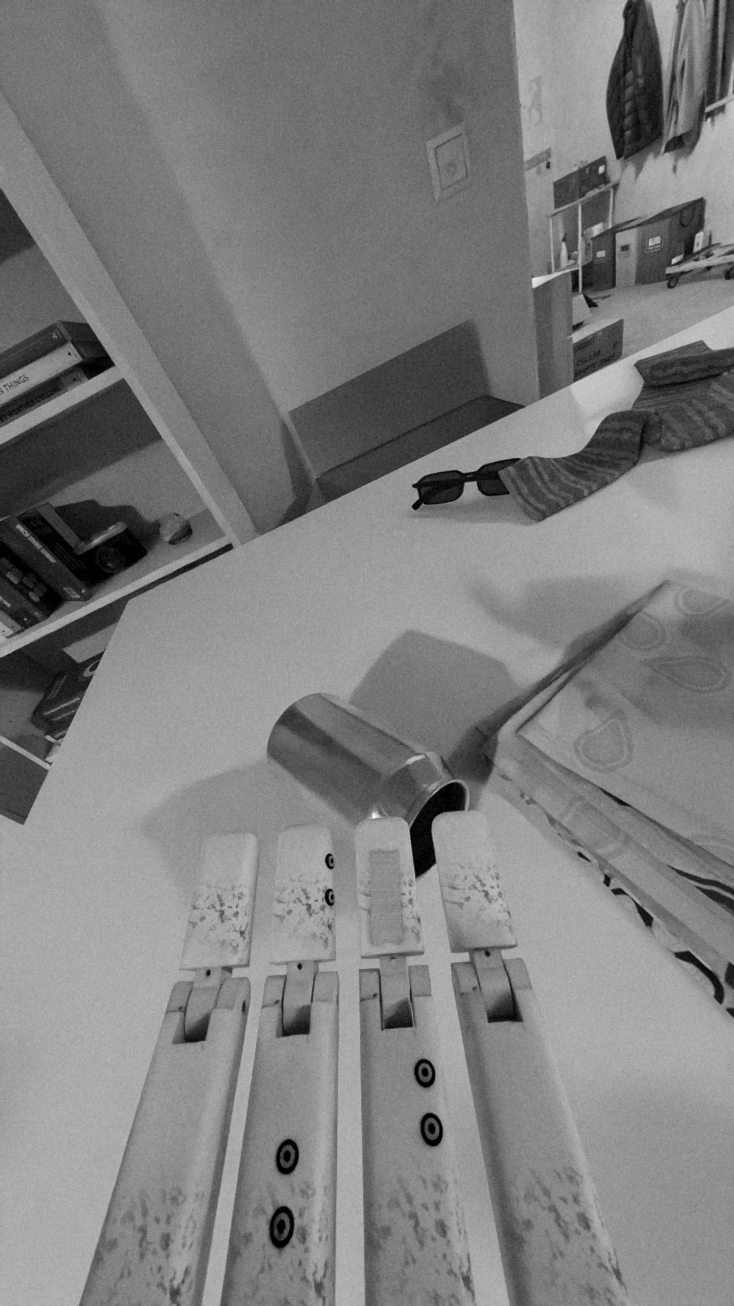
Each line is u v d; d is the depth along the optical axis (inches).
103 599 34.45
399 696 12.26
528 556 14.61
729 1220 4.72
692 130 121.56
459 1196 2.38
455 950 3.45
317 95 28.51
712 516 12.61
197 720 15.17
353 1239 5.62
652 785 7.65
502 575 14.42
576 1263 2.13
